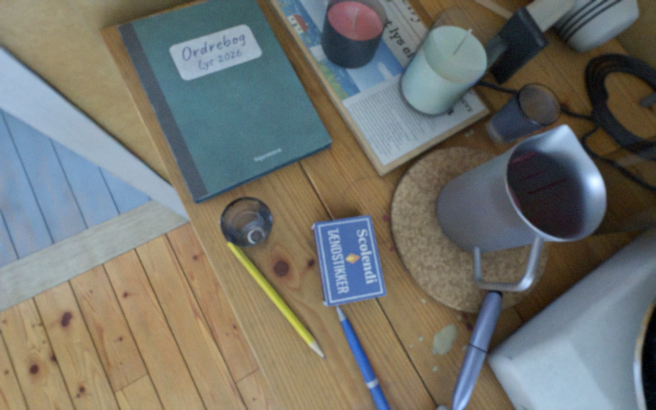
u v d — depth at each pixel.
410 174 0.328
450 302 0.300
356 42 0.307
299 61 0.356
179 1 0.375
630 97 0.414
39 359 0.988
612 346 0.257
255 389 1.052
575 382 0.249
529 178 0.290
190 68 0.319
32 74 0.353
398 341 0.294
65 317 1.027
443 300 0.300
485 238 0.269
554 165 0.260
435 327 0.302
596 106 0.388
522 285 0.218
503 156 0.240
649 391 0.248
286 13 0.355
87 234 1.098
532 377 0.252
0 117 1.158
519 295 0.312
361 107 0.338
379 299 0.301
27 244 1.065
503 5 0.424
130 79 0.322
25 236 1.070
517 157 0.275
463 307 0.300
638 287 0.274
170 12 0.332
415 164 0.333
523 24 0.329
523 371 0.253
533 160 0.271
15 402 0.952
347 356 0.284
